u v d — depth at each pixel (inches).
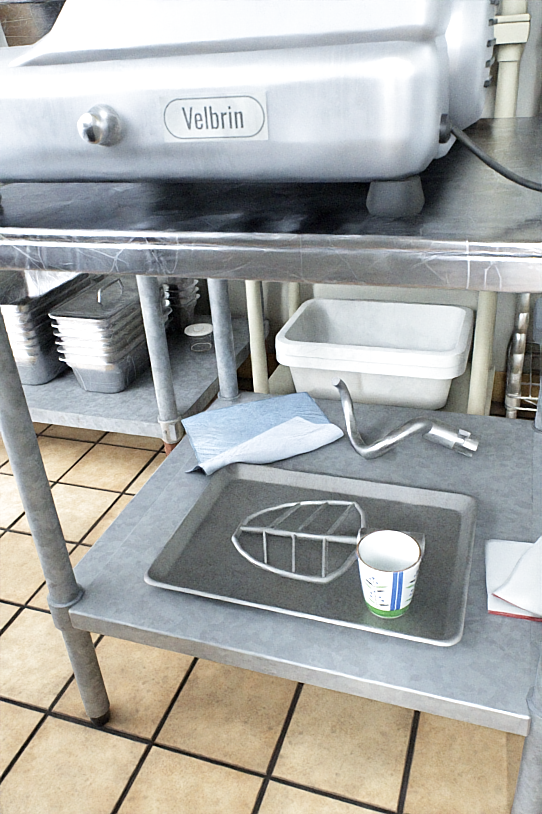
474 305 73.69
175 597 38.63
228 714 44.30
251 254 22.73
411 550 36.07
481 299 57.98
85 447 75.31
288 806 38.76
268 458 49.40
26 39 49.03
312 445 50.98
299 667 34.03
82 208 27.88
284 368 77.89
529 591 35.70
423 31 19.88
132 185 31.74
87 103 24.14
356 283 22.03
